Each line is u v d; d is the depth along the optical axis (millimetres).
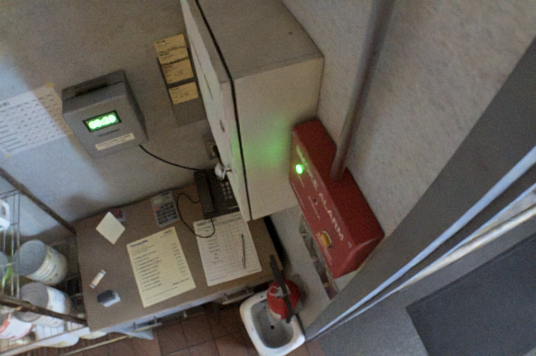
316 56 460
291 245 1204
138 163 1289
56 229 1433
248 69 446
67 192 1259
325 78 485
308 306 1268
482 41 205
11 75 785
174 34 899
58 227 1426
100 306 1210
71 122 858
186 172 1458
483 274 1983
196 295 1246
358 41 364
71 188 1250
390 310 1895
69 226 1377
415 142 324
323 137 535
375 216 467
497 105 207
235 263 1315
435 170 306
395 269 440
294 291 1132
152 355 1759
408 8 266
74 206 1349
